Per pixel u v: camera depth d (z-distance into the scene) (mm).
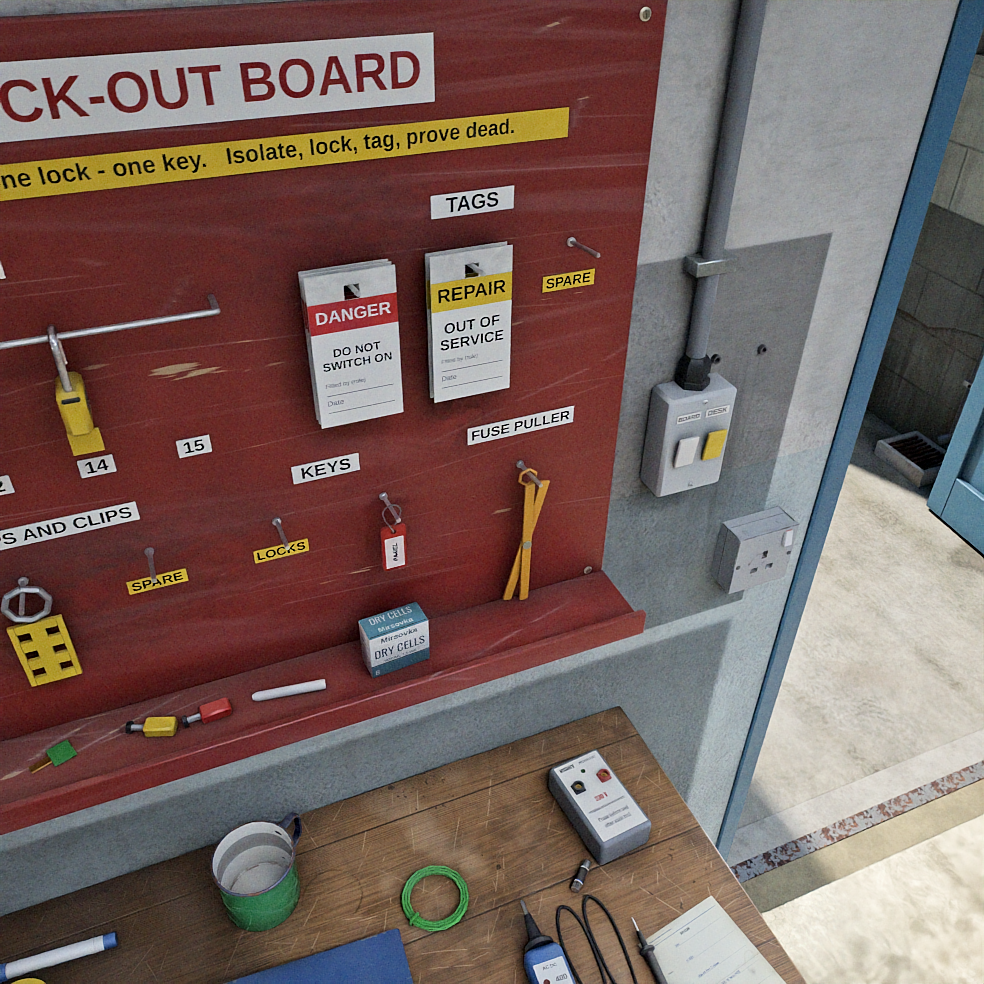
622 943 961
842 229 898
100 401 686
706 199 814
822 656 2454
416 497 861
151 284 651
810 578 1223
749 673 1314
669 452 925
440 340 744
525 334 804
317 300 677
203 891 1005
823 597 2638
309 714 840
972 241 2875
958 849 2000
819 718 2285
